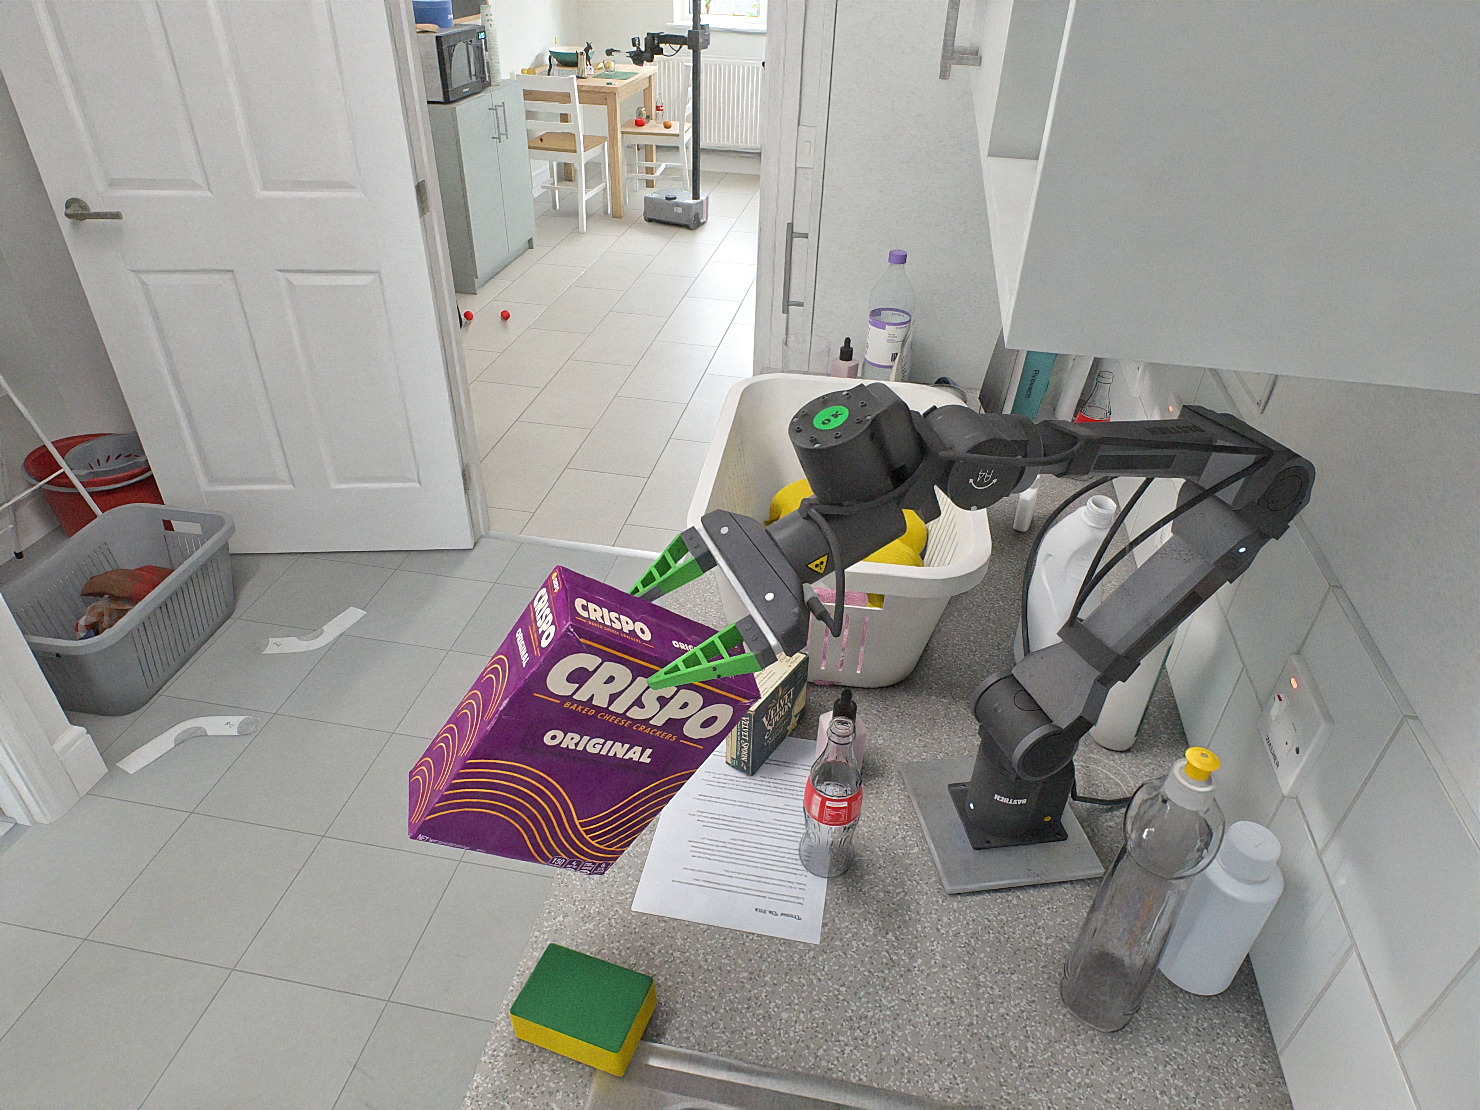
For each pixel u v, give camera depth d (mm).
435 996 1686
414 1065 1586
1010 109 759
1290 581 821
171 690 2306
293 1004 1666
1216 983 766
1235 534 745
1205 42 394
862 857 881
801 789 946
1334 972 673
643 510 3053
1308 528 820
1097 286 457
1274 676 829
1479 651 575
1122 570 1283
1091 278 456
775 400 1299
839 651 1031
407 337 2440
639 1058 719
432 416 2572
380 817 2009
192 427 2540
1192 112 409
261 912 1814
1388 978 609
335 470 2650
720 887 849
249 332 2405
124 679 2170
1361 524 733
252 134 2146
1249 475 695
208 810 2010
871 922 825
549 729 622
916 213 1609
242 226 2251
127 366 2424
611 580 2734
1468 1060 526
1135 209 435
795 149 2062
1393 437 703
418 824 638
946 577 916
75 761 1997
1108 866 881
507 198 4820
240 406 2513
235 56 2054
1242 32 390
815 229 1657
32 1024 1623
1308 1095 686
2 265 2607
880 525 621
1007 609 1203
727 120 6686
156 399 2481
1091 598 971
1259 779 832
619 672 599
